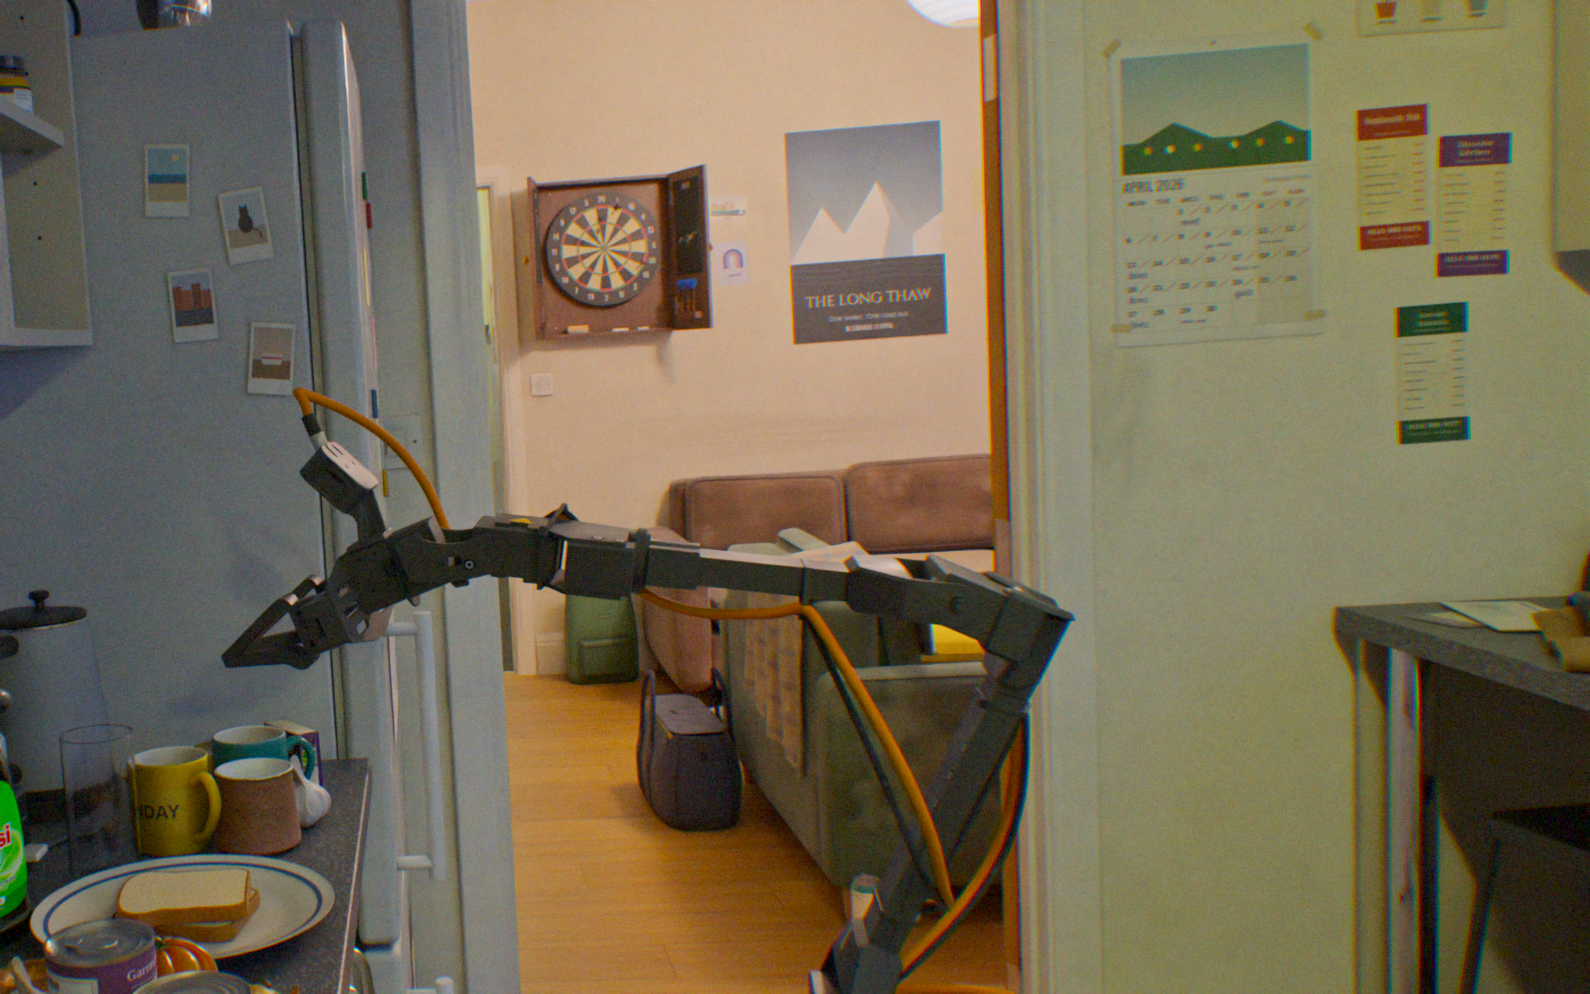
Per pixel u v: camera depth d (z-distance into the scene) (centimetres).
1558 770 237.7
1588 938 239.8
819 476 608.0
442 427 248.3
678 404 632.3
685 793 432.4
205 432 188.9
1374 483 239.6
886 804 351.3
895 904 104.4
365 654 190.0
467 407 248.3
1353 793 244.3
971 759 102.2
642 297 627.6
